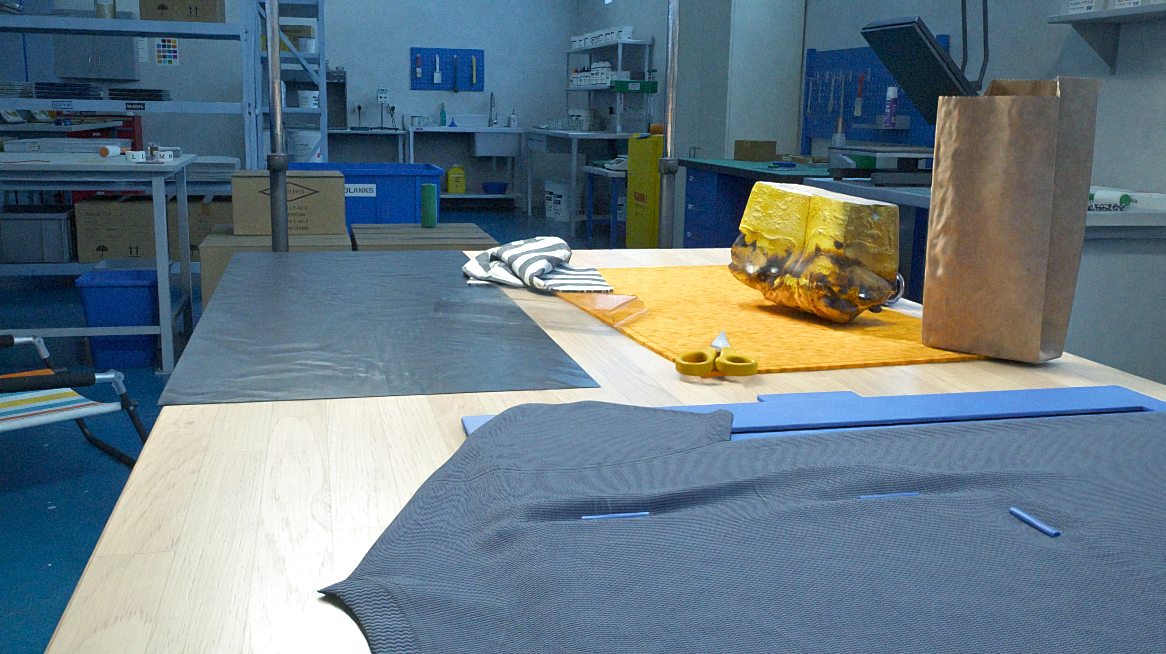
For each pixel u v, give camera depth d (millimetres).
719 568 556
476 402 900
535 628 494
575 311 1313
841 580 545
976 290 1080
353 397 905
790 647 476
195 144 10728
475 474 697
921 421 860
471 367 1016
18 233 5922
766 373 1022
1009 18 4384
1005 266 1051
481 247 4427
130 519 634
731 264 1348
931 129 4869
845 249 1194
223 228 4732
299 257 1711
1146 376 3358
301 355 1049
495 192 11053
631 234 8016
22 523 2729
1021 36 4314
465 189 11468
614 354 1087
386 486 698
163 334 4211
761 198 1310
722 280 1552
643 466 712
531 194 10823
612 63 10141
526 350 1093
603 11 10398
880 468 694
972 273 1077
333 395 909
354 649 489
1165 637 490
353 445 780
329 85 10883
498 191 11054
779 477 678
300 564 577
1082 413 908
